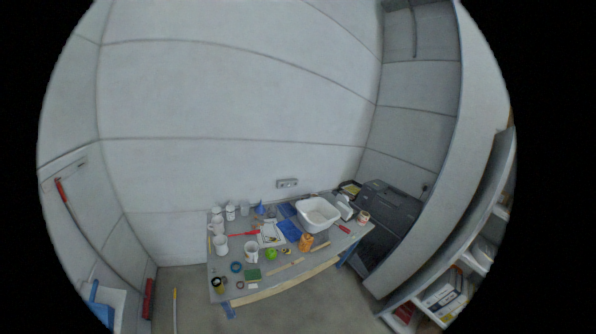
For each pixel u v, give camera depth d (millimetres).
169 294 724
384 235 1314
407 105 1097
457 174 484
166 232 876
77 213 236
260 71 791
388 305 665
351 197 1479
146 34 404
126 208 661
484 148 293
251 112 870
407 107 1100
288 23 720
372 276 994
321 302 921
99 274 232
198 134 771
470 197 374
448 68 583
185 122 710
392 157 1318
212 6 496
